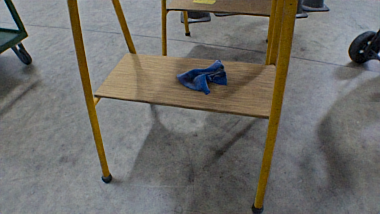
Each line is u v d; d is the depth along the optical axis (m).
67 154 1.062
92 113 0.786
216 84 0.802
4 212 0.864
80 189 0.930
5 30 1.618
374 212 0.786
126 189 0.924
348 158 0.956
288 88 1.303
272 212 0.823
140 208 0.865
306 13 1.983
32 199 0.902
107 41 1.830
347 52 1.539
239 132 1.102
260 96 0.747
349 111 1.149
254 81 0.802
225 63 0.888
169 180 0.945
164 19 1.301
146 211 0.856
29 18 2.384
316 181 0.895
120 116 1.222
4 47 1.421
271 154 0.688
